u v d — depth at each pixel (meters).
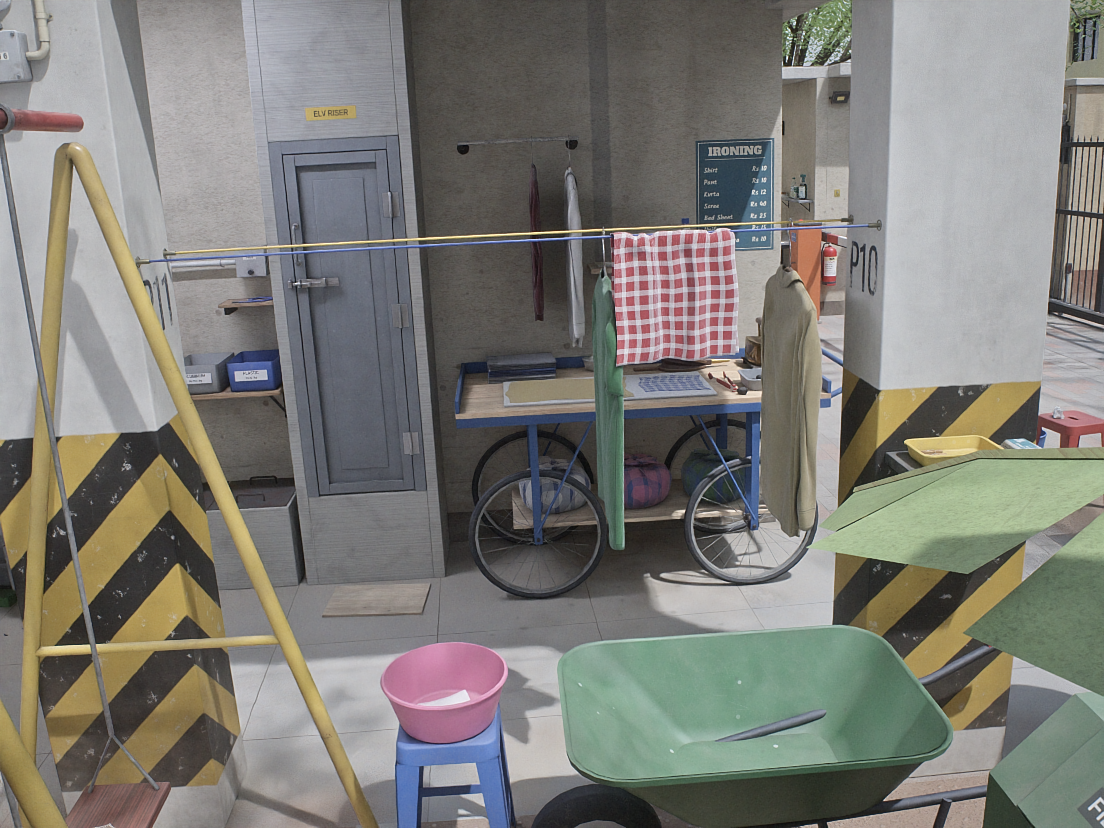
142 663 2.561
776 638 2.548
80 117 2.091
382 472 4.190
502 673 2.432
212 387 4.145
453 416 4.537
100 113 2.191
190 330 4.359
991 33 2.258
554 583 4.057
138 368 2.352
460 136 4.206
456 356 4.463
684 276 2.411
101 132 2.202
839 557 2.860
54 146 2.203
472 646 2.541
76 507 2.436
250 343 4.391
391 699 2.304
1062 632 0.529
